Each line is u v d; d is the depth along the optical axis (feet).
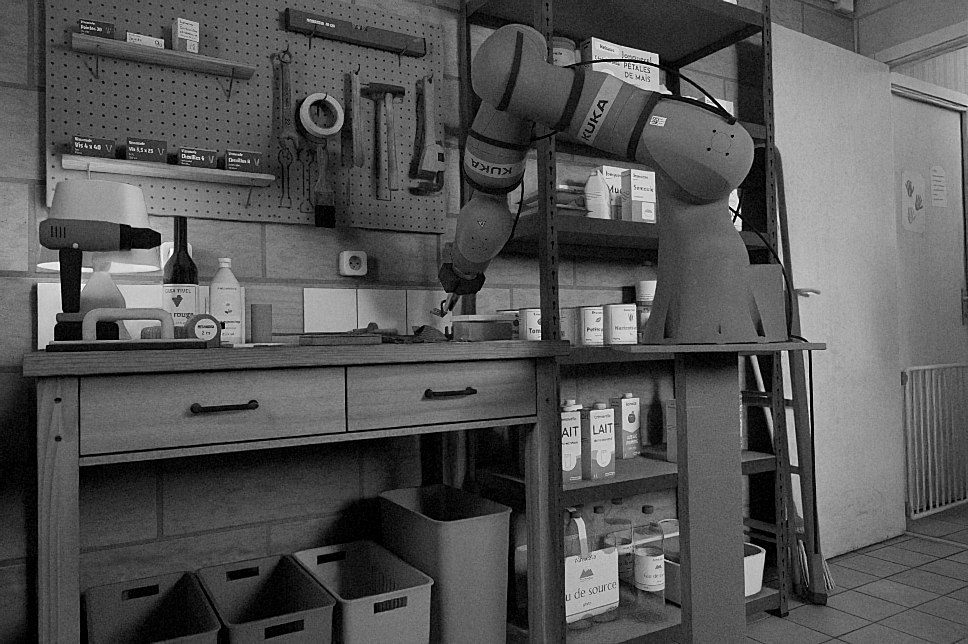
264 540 5.894
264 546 5.893
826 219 9.059
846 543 9.085
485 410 4.929
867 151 9.640
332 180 6.193
